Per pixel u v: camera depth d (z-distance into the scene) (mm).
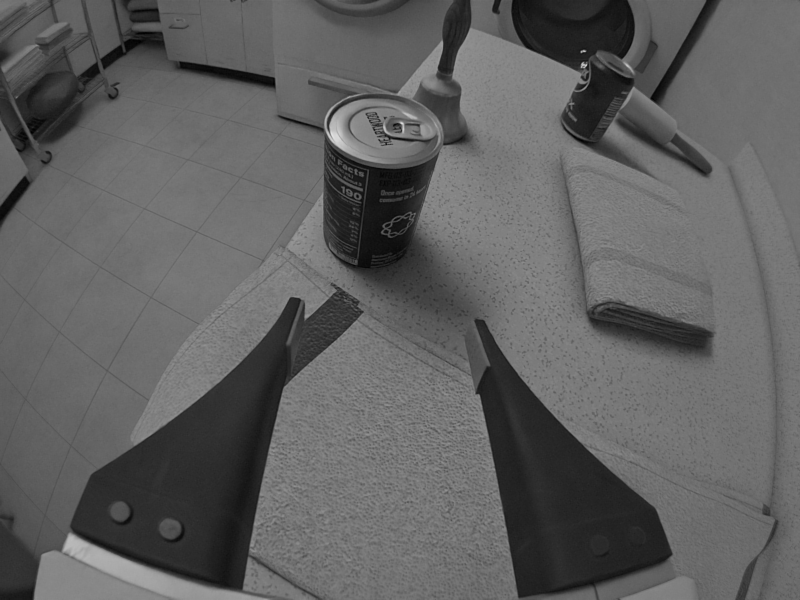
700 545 220
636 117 472
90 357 1054
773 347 350
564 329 316
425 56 1211
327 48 1298
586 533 56
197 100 1719
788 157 385
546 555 55
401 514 224
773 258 390
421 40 1161
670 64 854
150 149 1520
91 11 1437
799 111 343
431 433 252
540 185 396
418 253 330
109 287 1184
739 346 342
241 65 1686
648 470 251
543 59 570
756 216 448
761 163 452
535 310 320
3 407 870
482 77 493
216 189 1451
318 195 1498
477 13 1007
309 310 279
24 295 1089
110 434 956
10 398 896
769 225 410
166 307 1191
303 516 214
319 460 233
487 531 223
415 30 1134
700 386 308
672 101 895
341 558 204
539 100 489
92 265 1210
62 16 1241
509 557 215
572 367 300
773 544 206
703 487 246
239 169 1515
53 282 1144
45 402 937
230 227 1375
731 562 207
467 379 271
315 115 1609
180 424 65
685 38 755
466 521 226
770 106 431
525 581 57
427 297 311
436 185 371
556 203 387
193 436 64
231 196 1443
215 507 52
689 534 225
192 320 1186
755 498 251
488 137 422
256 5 1358
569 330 316
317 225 329
